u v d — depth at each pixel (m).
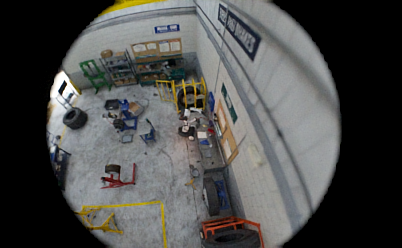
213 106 4.335
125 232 3.478
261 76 1.633
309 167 1.065
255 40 1.586
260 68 1.653
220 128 3.872
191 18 5.004
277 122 1.467
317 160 0.972
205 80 5.140
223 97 3.258
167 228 3.588
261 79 1.645
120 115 4.754
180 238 3.447
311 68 0.907
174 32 5.401
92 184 4.208
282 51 1.190
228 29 2.306
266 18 1.275
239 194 3.031
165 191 4.157
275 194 1.626
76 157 4.728
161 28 5.155
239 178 2.928
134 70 6.596
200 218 3.737
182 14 4.818
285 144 1.222
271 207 1.730
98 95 6.561
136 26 4.889
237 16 1.885
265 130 1.730
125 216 3.727
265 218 1.905
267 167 1.778
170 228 3.589
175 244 3.358
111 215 3.618
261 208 2.024
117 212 3.777
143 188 4.198
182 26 5.234
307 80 0.980
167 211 3.842
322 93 0.848
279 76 1.313
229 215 3.762
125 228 3.540
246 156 2.432
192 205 3.935
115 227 3.422
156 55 6.158
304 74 1.017
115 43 5.278
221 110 3.521
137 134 5.285
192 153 4.840
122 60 5.896
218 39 2.952
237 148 2.808
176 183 4.290
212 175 4.418
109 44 5.246
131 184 4.259
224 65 2.772
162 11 4.596
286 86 1.240
